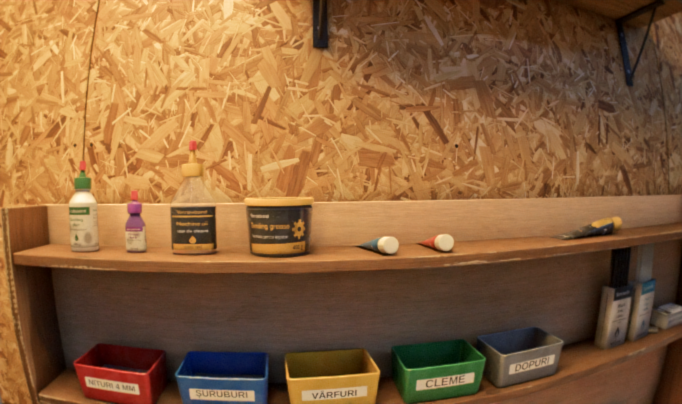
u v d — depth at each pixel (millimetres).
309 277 608
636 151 705
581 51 688
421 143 658
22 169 597
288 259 495
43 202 602
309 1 639
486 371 572
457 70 663
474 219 630
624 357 541
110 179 615
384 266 496
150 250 548
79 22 602
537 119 678
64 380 519
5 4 582
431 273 625
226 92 630
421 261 501
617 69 699
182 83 623
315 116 643
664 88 715
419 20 656
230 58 630
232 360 582
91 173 612
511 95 673
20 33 589
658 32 715
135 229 518
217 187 631
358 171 650
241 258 500
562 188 685
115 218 581
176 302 591
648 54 711
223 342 598
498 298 637
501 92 671
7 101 591
